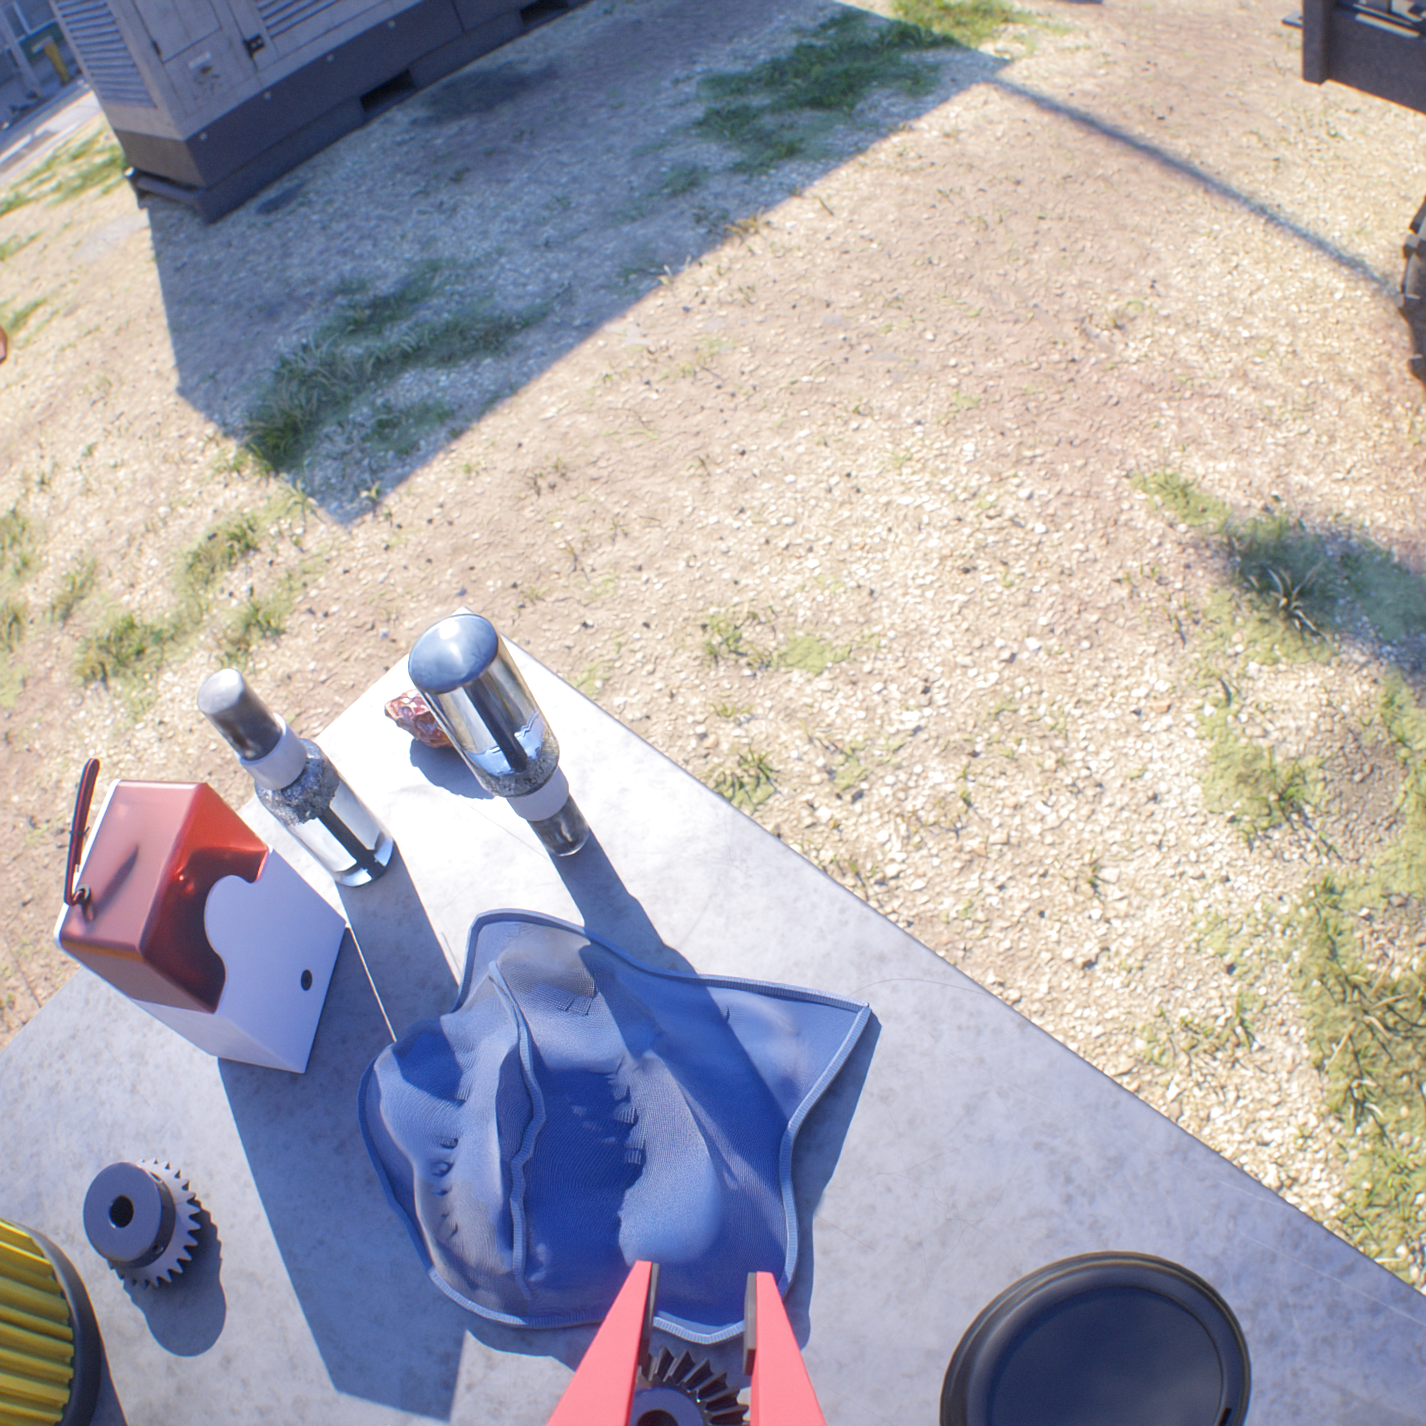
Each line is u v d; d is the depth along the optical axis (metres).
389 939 0.409
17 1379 0.279
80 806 0.321
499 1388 0.303
